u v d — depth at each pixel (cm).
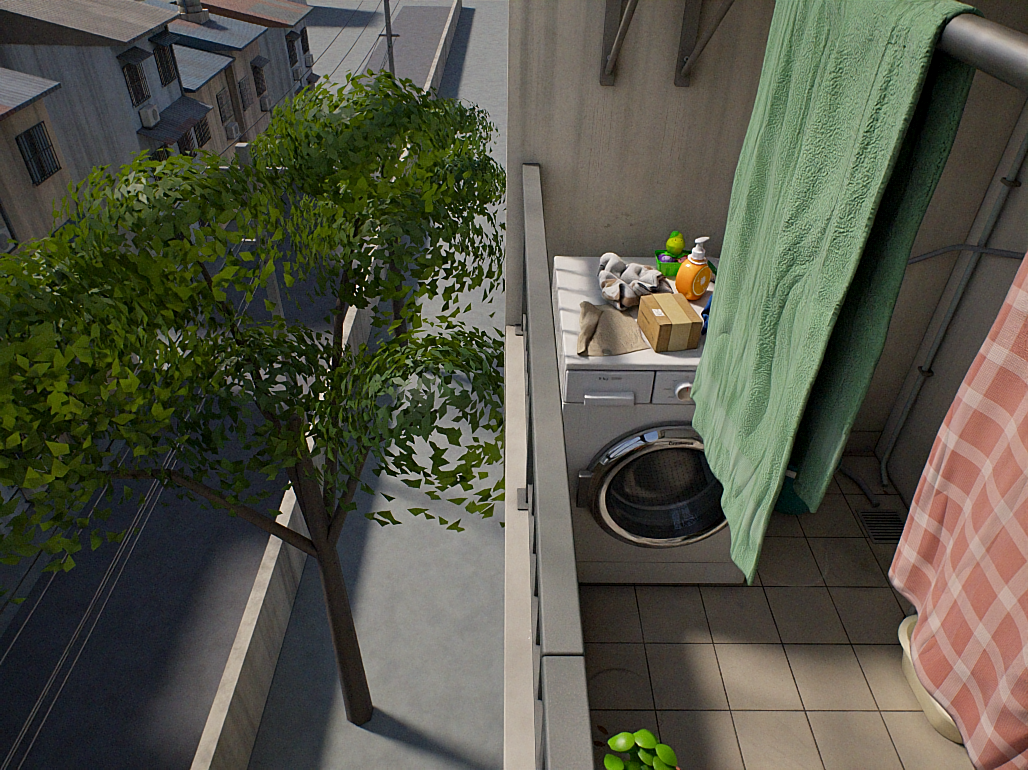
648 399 176.8
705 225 217.6
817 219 63.5
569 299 193.7
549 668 80.1
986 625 41.4
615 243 221.1
